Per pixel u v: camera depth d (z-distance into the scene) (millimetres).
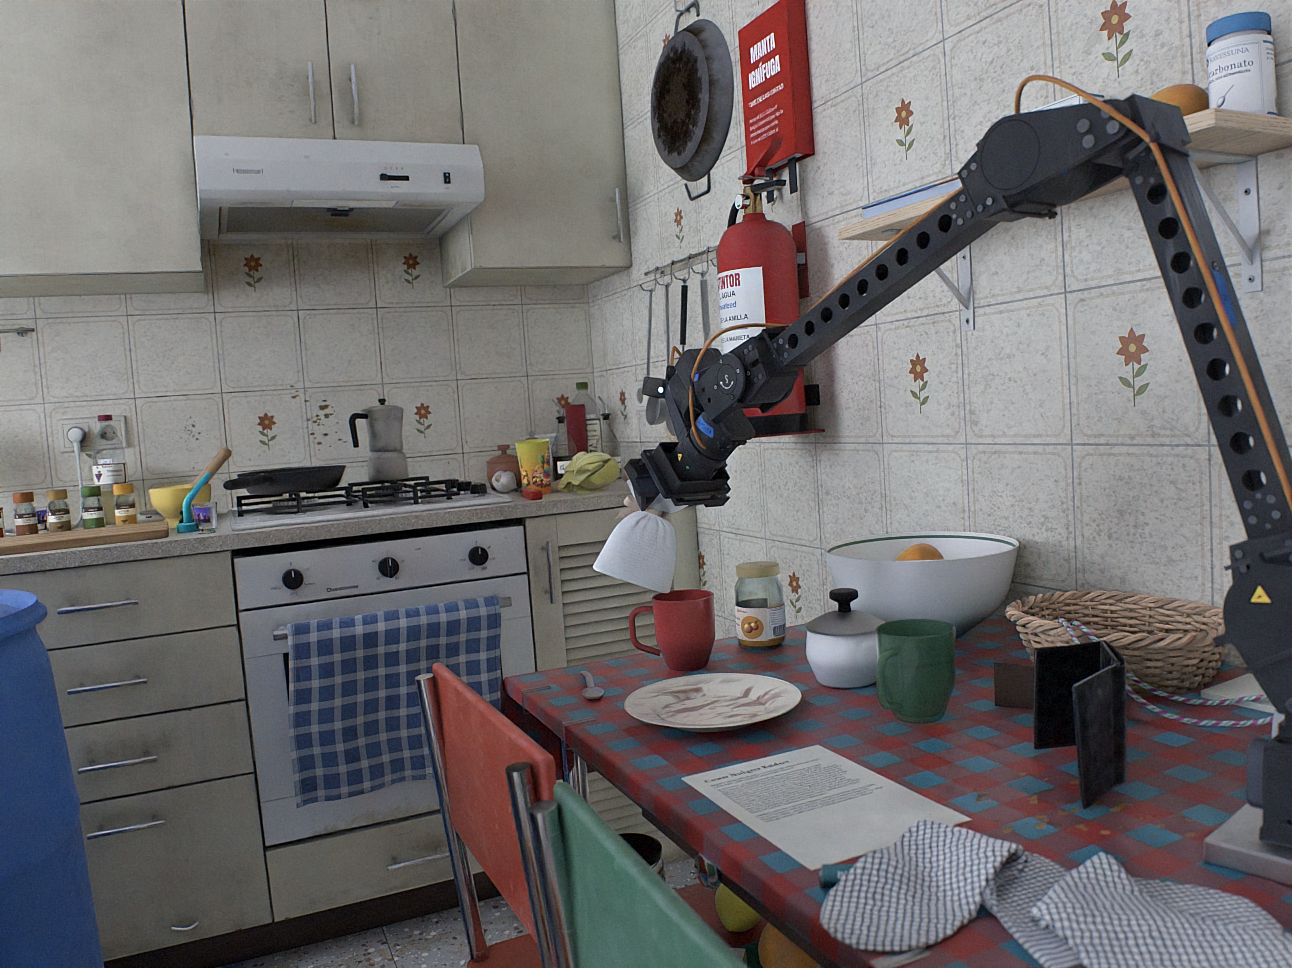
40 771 1060
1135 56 1128
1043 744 869
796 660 1245
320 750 1895
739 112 1955
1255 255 1018
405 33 2234
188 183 2058
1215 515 1095
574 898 700
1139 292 1159
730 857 718
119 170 2001
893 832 731
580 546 2188
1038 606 1189
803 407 1751
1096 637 1001
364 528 1977
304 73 2146
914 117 1491
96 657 1787
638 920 577
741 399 1065
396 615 1954
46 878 1044
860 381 1680
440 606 1995
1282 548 623
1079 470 1269
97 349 2285
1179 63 1077
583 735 1010
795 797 811
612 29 2444
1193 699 956
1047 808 751
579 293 2784
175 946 1921
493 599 2039
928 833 685
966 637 1296
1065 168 720
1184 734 881
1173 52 1083
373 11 2202
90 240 1985
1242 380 653
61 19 1942
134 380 2321
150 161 2025
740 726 987
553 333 2756
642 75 2342
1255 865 616
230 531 1925
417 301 2596
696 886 1280
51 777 1081
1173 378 1129
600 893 642
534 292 2729
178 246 2055
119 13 1986
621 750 957
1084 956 535
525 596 2132
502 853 917
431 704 1095
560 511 2150
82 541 1809
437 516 2038
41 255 1948
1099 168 772
